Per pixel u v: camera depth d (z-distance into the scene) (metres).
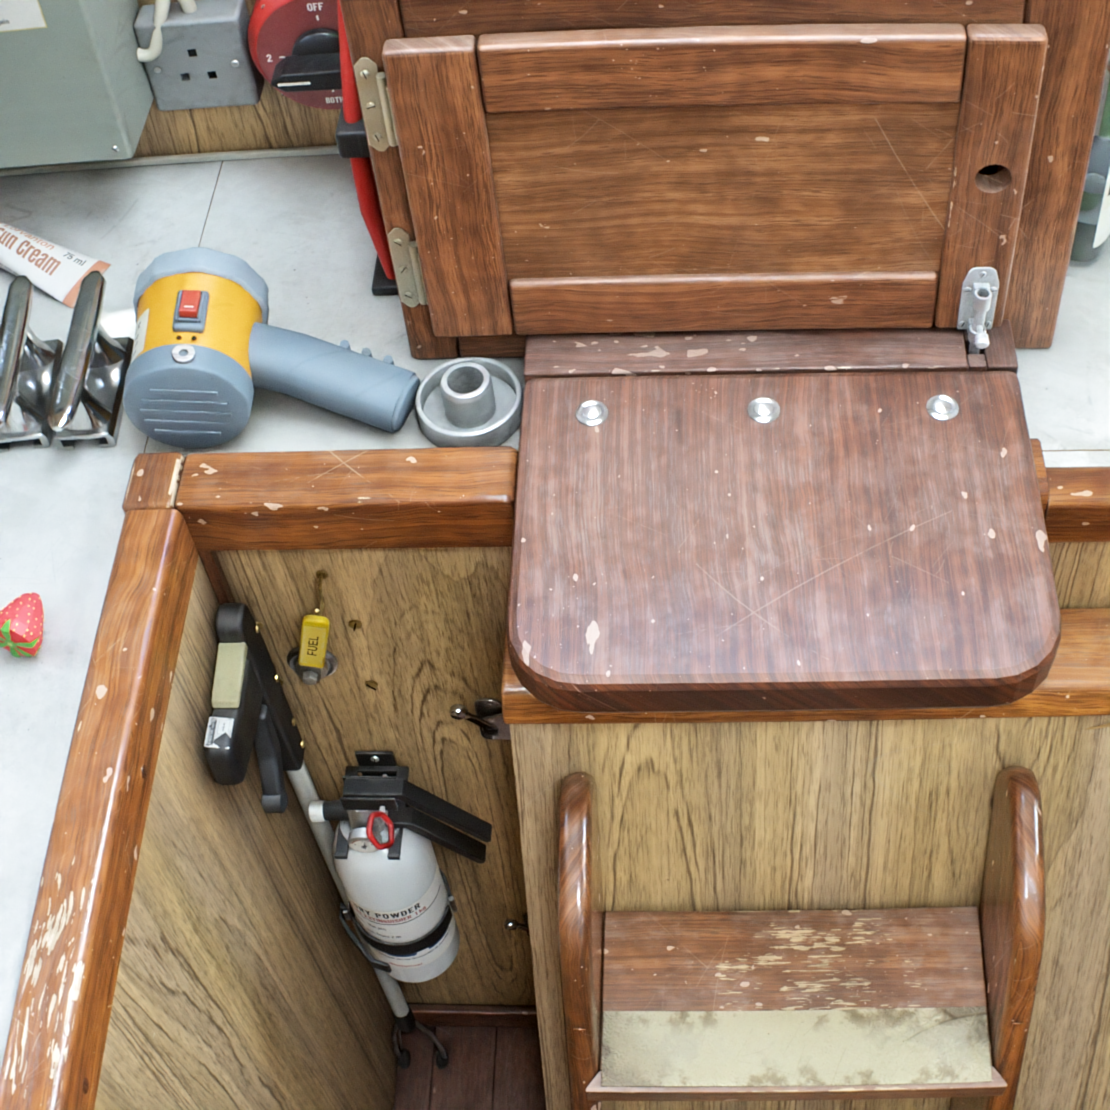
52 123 1.157
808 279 1.045
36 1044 0.837
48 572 1.058
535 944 1.261
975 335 1.053
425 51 0.915
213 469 1.077
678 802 1.177
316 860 1.444
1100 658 1.109
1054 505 1.023
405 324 1.119
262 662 1.184
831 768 1.152
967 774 1.148
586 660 0.943
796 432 1.035
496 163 0.986
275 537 1.082
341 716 1.301
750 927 1.207
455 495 1.047
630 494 1.015
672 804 1.178
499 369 1.115
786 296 1.057
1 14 1.079
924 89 0.918
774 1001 1.169
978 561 0.964
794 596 0.959
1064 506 1.023
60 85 1.129
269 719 1.205
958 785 1.153
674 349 1.087
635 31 0.910
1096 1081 1.312
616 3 0.903
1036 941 1.058
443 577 1.144
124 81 1.160
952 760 1.142
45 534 1.078
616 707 0.951
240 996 1.187
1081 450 1.054
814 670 0.927
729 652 0.939
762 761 1.152
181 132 1.289
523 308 1.076
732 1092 1.130
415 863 1.337
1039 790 1.088
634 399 1.063
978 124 0.936
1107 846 1.176
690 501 1.008
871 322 1.071
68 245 1.258
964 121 0.935
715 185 0.993
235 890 1.186
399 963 1.454
